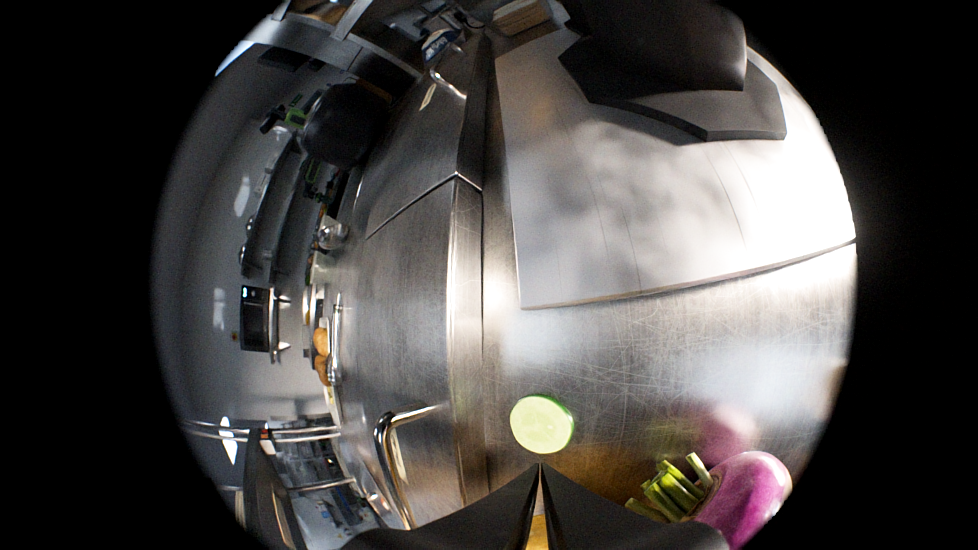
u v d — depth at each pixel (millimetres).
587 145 101
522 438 112
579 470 90
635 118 83
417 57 494
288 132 1061
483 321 148
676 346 77
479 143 168
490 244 154
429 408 123
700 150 60
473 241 149
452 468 106
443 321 123
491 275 149
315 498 1521
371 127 482
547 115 120
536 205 117
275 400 949
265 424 2029
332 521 1098
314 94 1340
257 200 943
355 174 629
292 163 1239
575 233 102
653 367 82
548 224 111
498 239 150
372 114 457
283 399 1035
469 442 118
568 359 110
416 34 2727
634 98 74
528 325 128
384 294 178
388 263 181
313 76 1132
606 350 99
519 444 117
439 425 116
